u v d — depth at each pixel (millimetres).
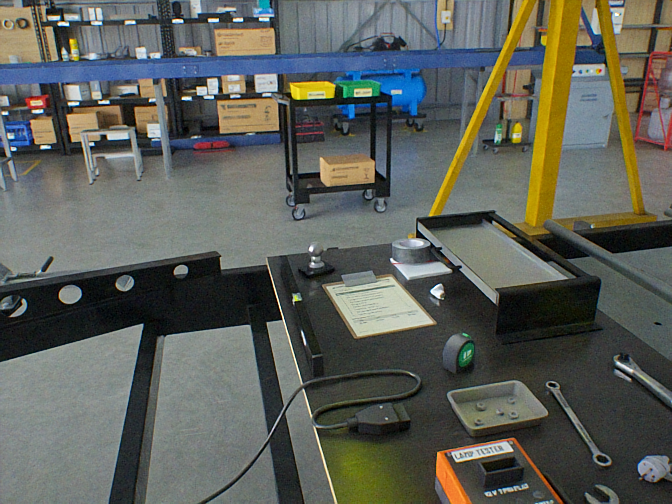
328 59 4976
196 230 3801
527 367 1260
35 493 1682
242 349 2409
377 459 1008
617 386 1186
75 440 1896
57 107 5849
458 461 881
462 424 1089
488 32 7455
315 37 7006
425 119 7728
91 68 4588
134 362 2330
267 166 5443
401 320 1462
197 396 2111
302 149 6133
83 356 2378
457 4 7226
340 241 3564
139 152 5216
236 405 2057
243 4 6700
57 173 5345
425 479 962
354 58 5022
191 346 2438
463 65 5267
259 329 1722
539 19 7187
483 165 5330
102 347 2443
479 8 7308
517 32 2475
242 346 2431
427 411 1128
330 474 978
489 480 825
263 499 1649
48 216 4140
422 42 7341
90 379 2223
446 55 5195
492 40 7509
